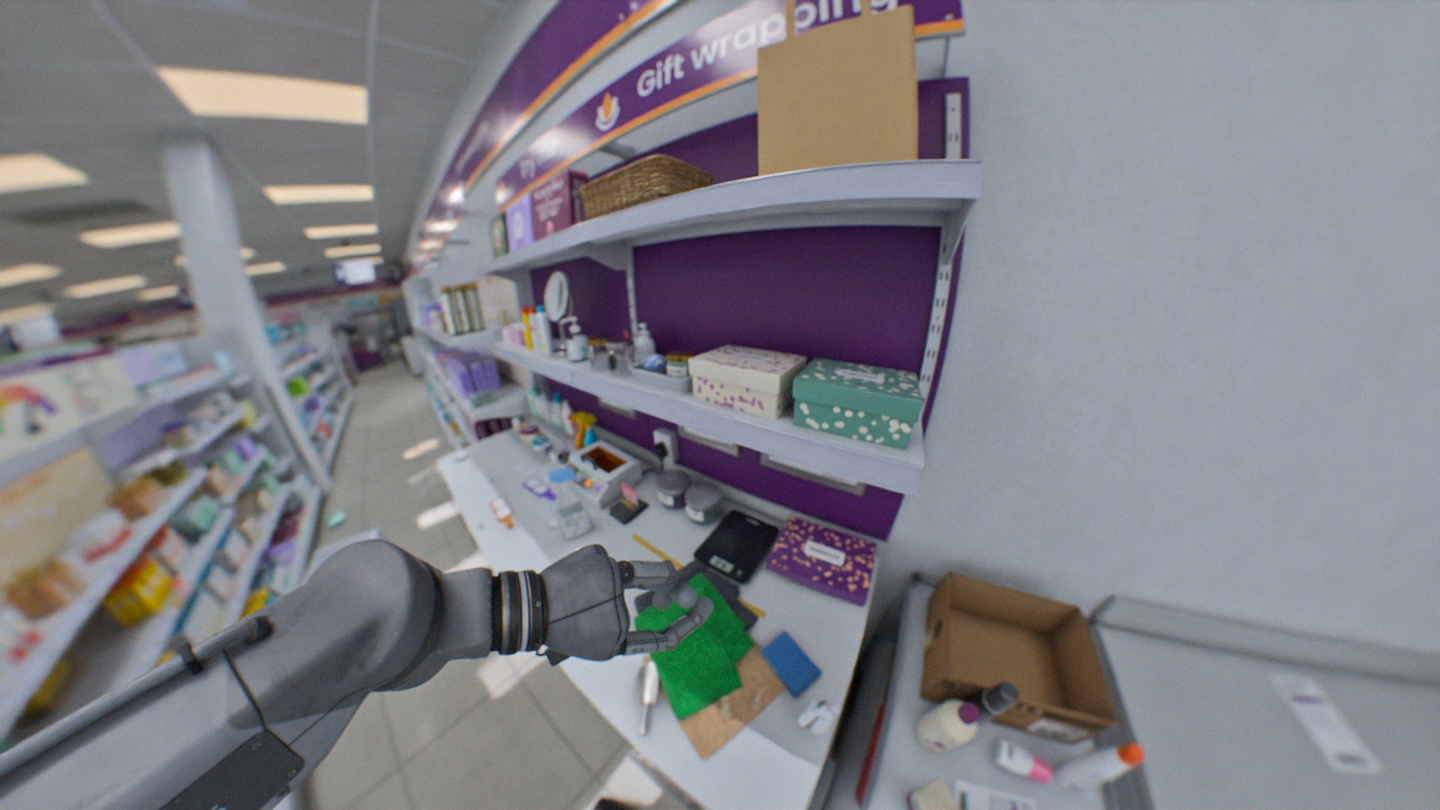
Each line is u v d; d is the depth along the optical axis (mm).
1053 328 376
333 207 2275
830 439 425
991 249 401
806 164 351
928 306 482
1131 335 297
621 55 646
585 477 935
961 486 546
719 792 262
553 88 818
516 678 892
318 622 65
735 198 366
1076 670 295
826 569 583
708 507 796
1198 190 173
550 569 183
